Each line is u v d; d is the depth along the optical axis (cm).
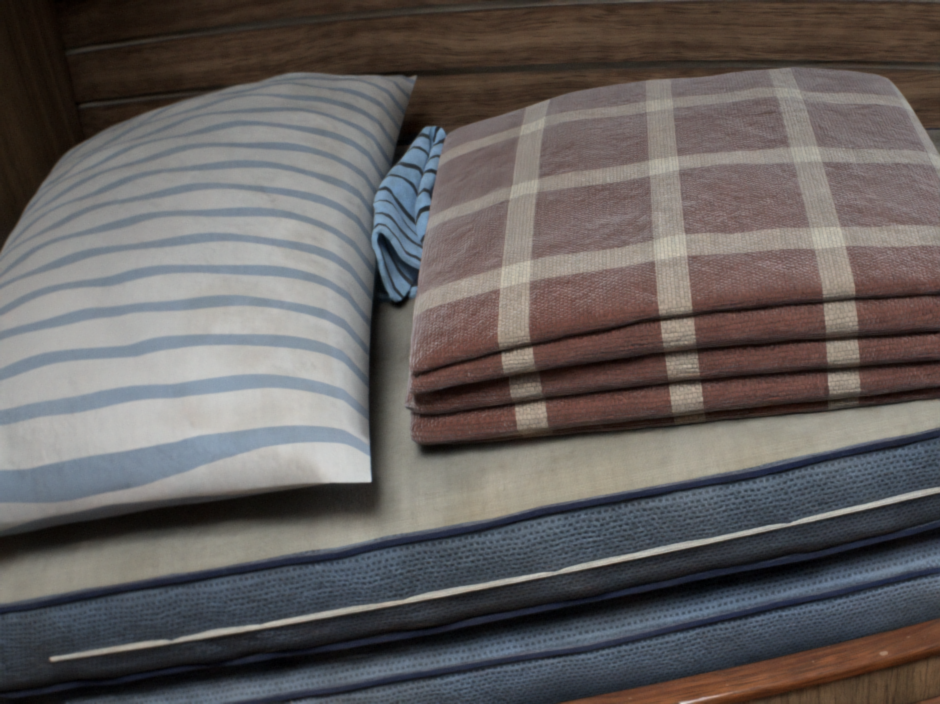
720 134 76.8
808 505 68.9
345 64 106.4
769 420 69.6
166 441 61.1
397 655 71.8
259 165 76.8
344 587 65.4
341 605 66.2
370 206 81.1
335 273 71.5
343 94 89.5
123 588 63.0
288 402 62.4
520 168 76.5
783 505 68.3
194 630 65.0
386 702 71.5
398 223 80.6
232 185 74.4
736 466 67.4
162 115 86.7
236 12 105.1
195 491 61.9
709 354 66.4
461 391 66.8
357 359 68.0
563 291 65.9
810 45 100.2
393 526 65.6
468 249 70.6
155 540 65.4
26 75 97.5
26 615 62.5
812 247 67.0
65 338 63.5
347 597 65.9
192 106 85.9
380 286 82.7
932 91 100.6
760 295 64.7
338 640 68.8
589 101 83.1
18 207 93.7
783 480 67.7
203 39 106.8
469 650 72.2
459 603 68.2
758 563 71.7
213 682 70.4
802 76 85.0
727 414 69.3
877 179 72.5
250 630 65.7
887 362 67.4
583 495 66.6
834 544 72.0
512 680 72.8
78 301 65.2
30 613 62.5
